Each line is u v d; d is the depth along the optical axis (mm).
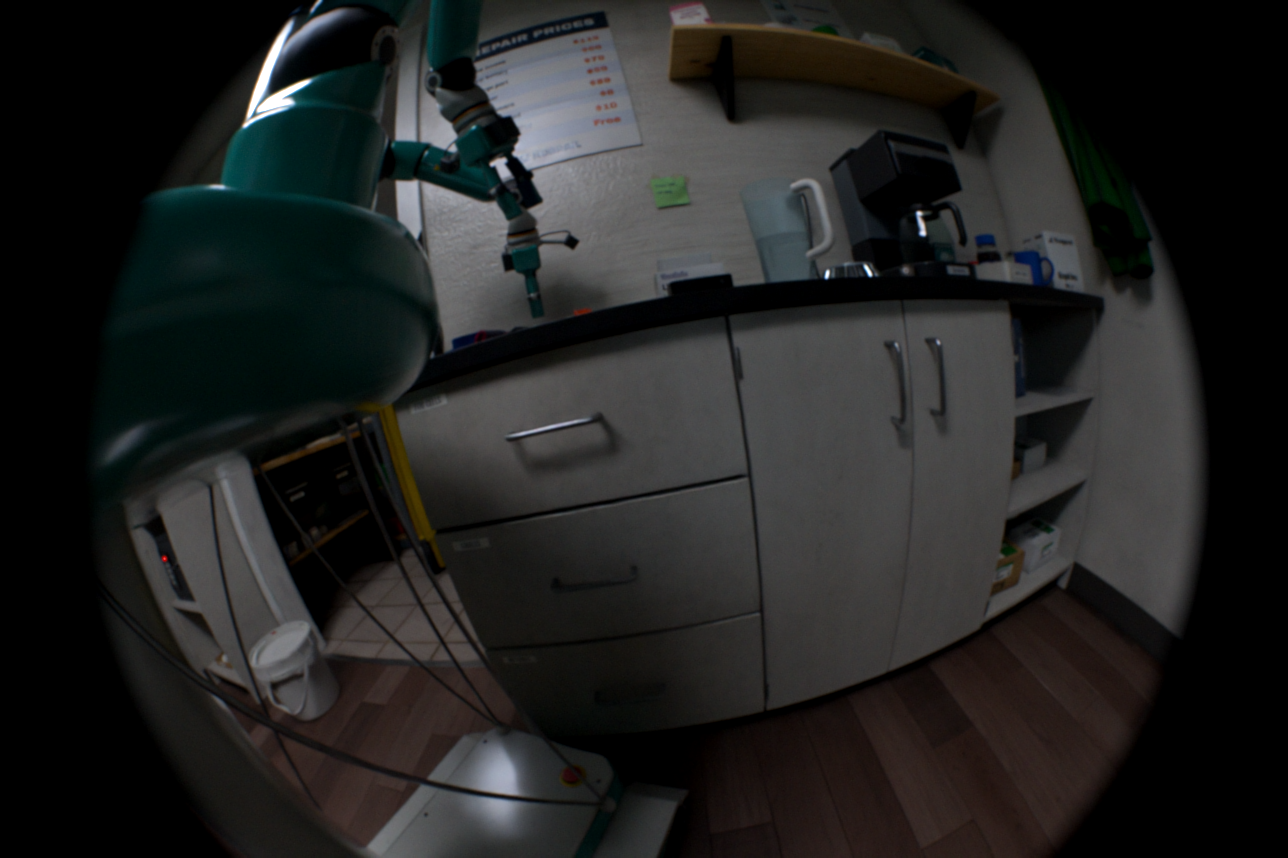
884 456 551
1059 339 625
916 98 567
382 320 158
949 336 495
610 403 532
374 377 180
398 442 1674
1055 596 687
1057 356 651
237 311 76
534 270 653
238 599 901
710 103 654
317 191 129
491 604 622
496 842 377
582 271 778
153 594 105
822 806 504
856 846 390
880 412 533
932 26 400
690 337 508
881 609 632
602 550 591
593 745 787
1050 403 547
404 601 1622
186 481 96
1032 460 726
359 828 470
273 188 105
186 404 67
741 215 741
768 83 626
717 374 521
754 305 475
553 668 660
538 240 630
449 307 793
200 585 720
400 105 601
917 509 577
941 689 649
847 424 538
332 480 1691
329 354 132
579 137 682
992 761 402
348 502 2231
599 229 752
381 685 1029
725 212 740
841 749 620
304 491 1464
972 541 599
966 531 592
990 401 523
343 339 136
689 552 592
